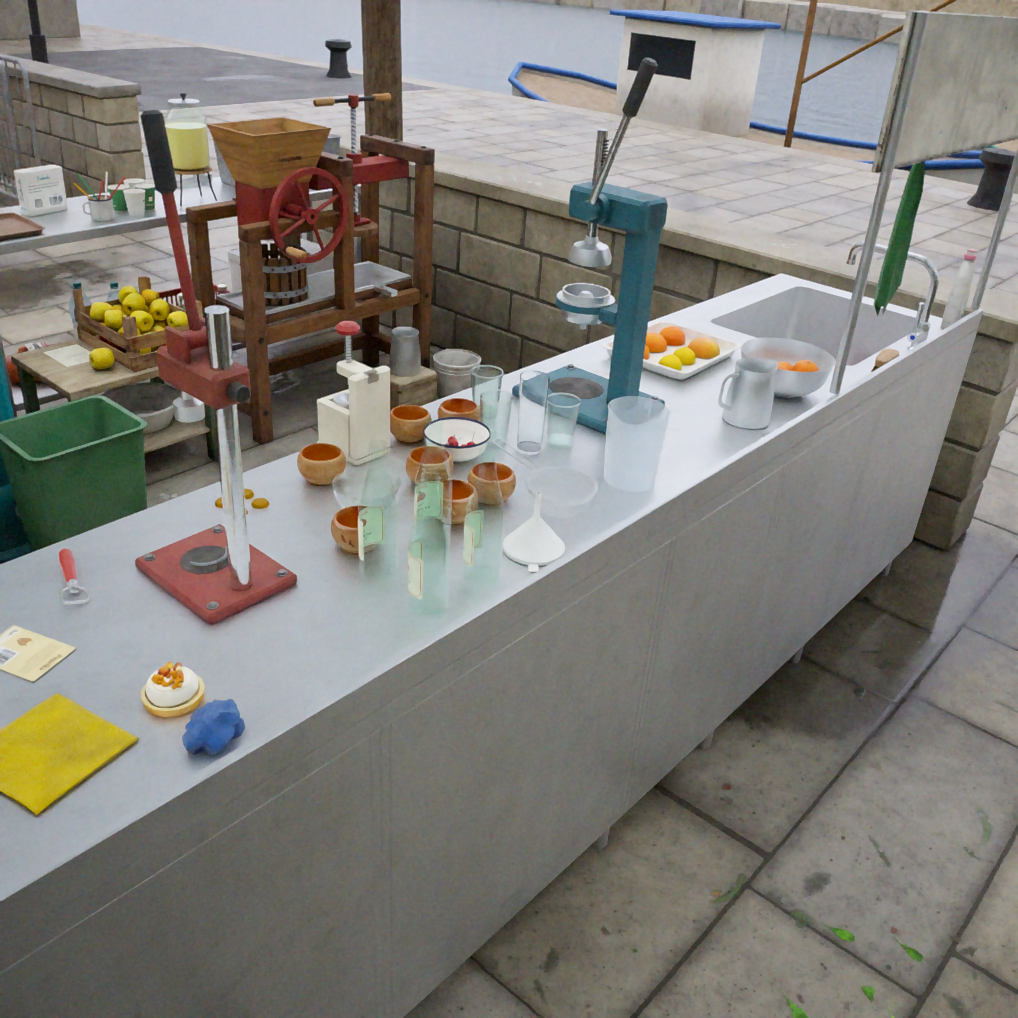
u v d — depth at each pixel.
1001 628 3.033
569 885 2.095
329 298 3.853
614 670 1.781
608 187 1.948
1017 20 2.213
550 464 1.900
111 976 1.069
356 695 1.218
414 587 1.421
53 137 6.797
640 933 2.000
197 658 1.330
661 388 2.270
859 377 2.419
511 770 1.621
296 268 3.698
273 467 1.818
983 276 2.744
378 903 1.456
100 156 6.427
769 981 1.918
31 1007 0.993
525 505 1.754
